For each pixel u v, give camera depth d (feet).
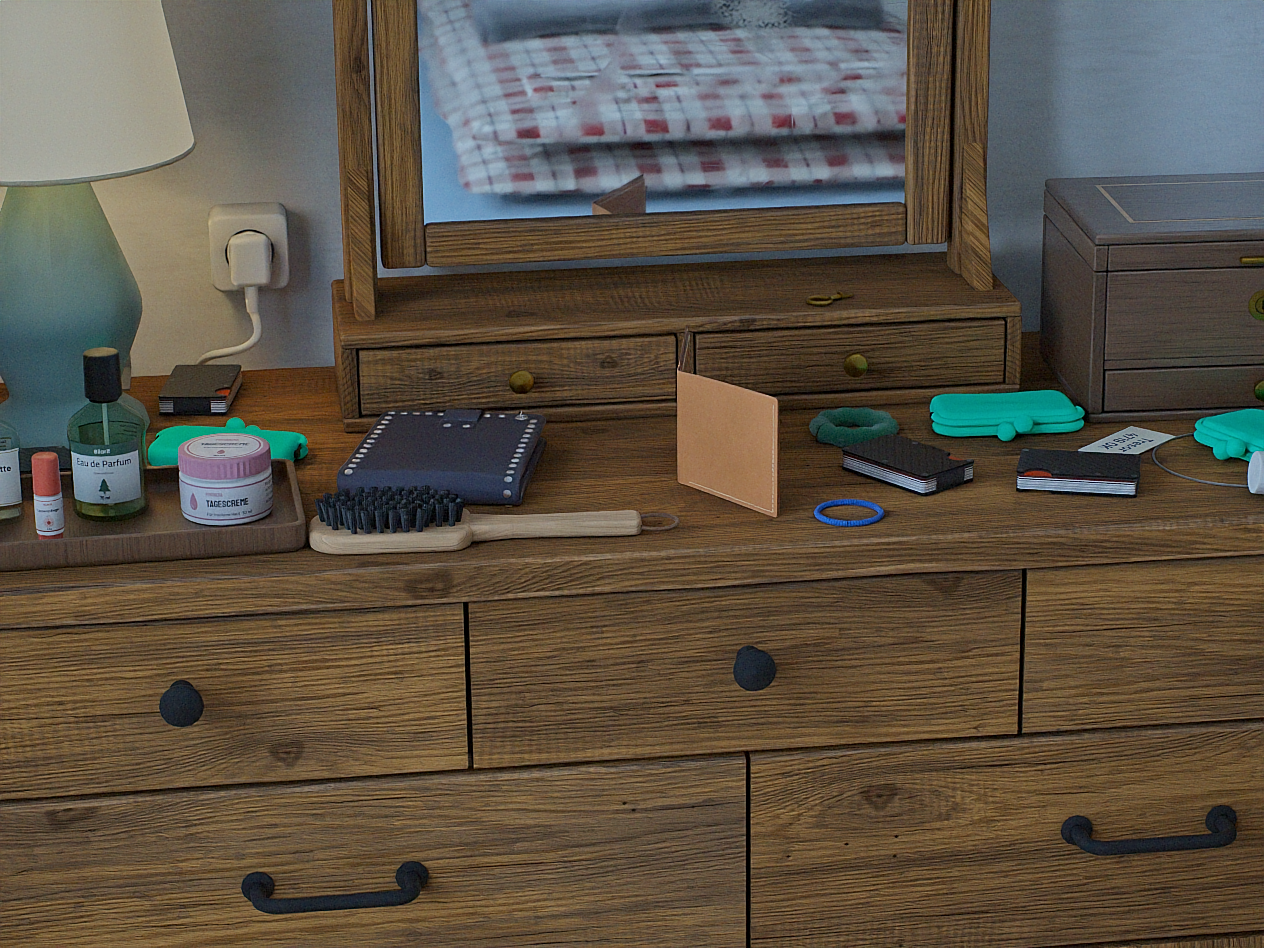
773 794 7.415
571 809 7.359
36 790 7.166
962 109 8.230
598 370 8.022
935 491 7.487
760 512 7.382
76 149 7.469
